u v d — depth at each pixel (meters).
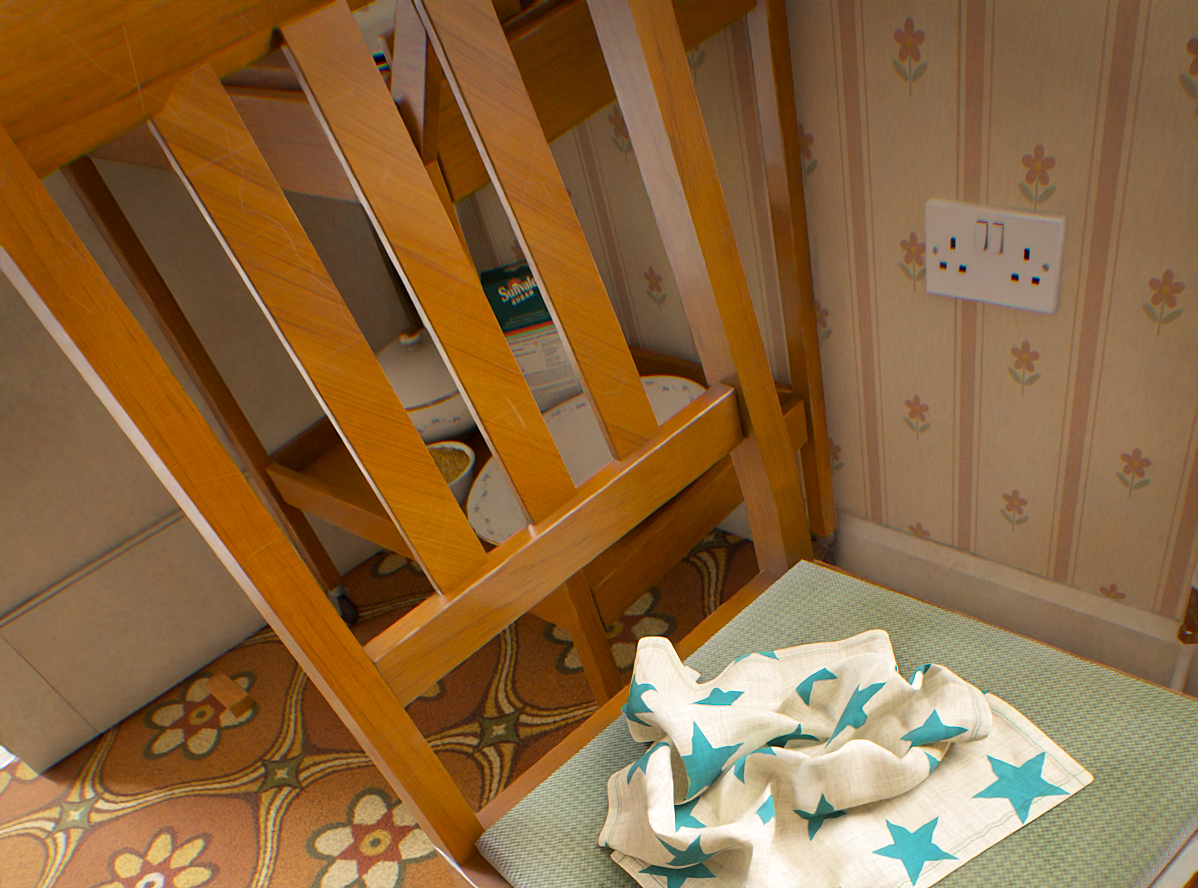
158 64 0.428
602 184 1.225
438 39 0.494
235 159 0.459
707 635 0.759
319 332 0.505
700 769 0.601
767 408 0.684
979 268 0.977
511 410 0.583
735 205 1.120
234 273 1.332
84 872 1.380
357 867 1.285
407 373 1.263
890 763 0.571
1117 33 0.777
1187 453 0.982
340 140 0.482
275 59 0.931
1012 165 0.897
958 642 0.666
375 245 1.415
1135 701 0.609
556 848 0.631
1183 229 0.844
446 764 1.362
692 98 0.564
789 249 1.059
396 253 0.515
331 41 0.466
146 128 0.921
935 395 1.126
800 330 1.126
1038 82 0.837
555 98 0.782
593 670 1.115
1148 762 0.580
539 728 1.367
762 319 1.212
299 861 1.311
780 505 0.727
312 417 1.497
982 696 0.609
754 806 0.597
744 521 1.491
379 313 1.468
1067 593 1.194
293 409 1.473
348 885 1.270
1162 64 0.772
